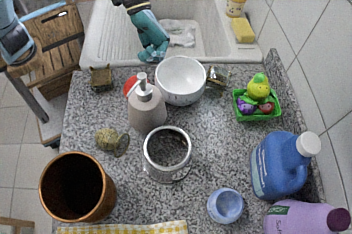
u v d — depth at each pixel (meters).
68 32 0.945
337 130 0.361
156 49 0.551
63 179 0.386
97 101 0.565
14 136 1.461
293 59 0.495
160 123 0.492
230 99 0.571
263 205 0.449
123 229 0.422
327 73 0.378
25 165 1.364
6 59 0.771
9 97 1.619
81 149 0.505
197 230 0.428
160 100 0.438
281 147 0.380
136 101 0.432
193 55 1.039
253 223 0.432
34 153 1.405
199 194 0.462
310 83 0.438
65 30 0.930
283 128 0.534
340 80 0.343
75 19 0.916
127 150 0.506
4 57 0.760
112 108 0.556
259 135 0.525
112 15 0.827
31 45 0.841
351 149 0.323
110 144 0.472
